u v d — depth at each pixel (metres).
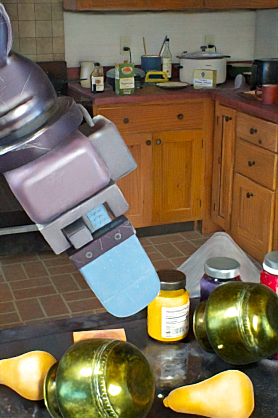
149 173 3.839
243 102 3.436
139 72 3.870
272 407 0.905
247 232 3.594
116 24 4.134
